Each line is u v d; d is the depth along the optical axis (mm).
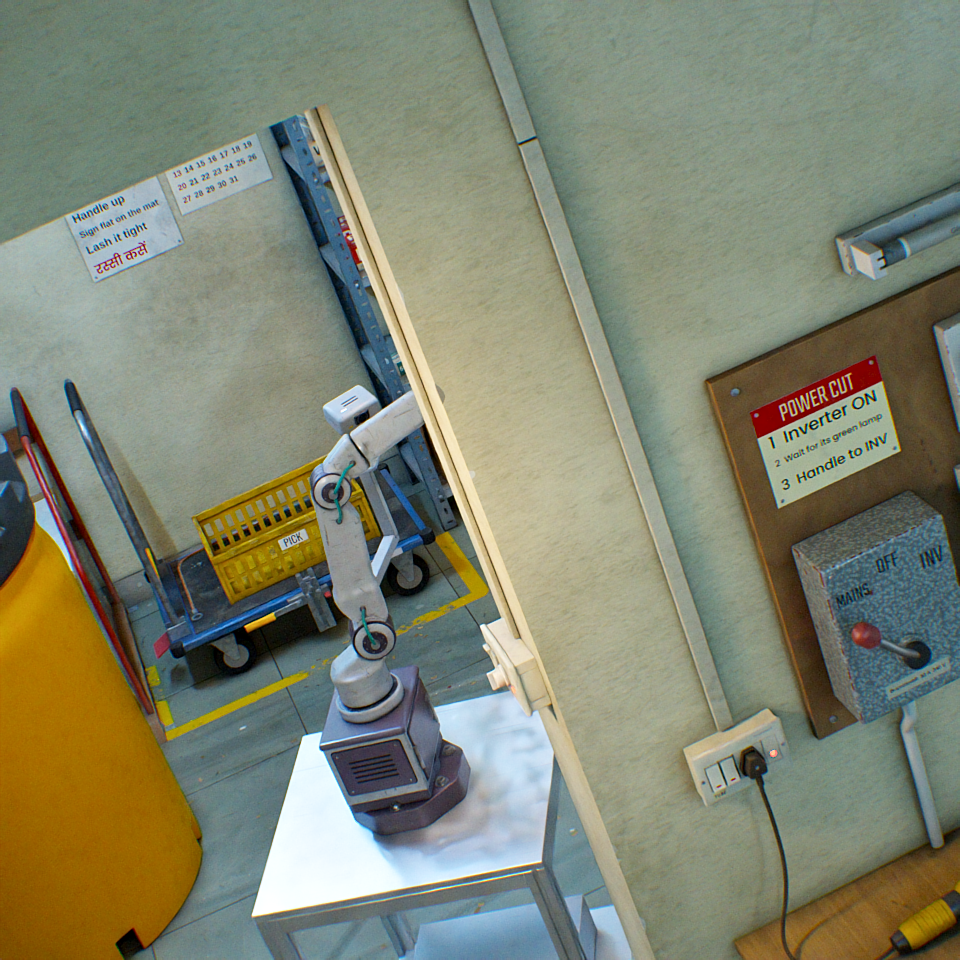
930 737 2895
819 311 2578
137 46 2208
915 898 2873
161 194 5946
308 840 3670
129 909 4725
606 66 2373
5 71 2176
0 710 4413
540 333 2479
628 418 2547
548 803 3525
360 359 6330
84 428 5404
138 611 6362
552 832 3512
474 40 2316
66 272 5957
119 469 6238
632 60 2379
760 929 2932
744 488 2623
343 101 2299
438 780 3601
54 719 4531
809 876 2927
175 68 2230
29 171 2226
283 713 5521
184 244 6029
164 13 2203
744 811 2847
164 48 2218
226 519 6404
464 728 3821
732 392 2563
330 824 3691
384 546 3907
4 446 4624
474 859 3454
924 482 2701
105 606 6137
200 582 5941
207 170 5962
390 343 6236
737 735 2752
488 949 3962
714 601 2698
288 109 2285
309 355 6276
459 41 2311
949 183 2563
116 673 4849
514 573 2595
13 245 5880
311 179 5599
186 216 5998
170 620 5669
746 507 2642
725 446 2609
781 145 2476
